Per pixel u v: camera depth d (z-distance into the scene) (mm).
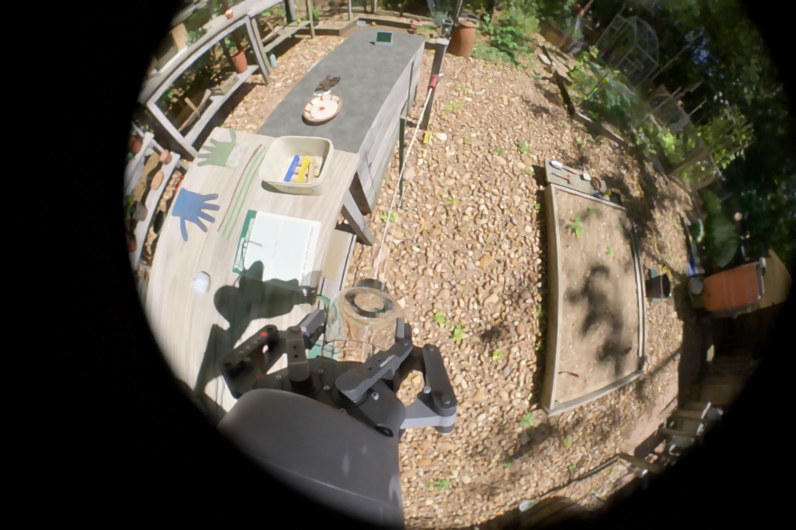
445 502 354
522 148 1720
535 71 2673
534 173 1650
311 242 338
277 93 1289
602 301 1208
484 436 689
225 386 121
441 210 1290
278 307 262
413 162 1385
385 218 1133
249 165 347
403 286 1013
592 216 1537
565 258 1291
